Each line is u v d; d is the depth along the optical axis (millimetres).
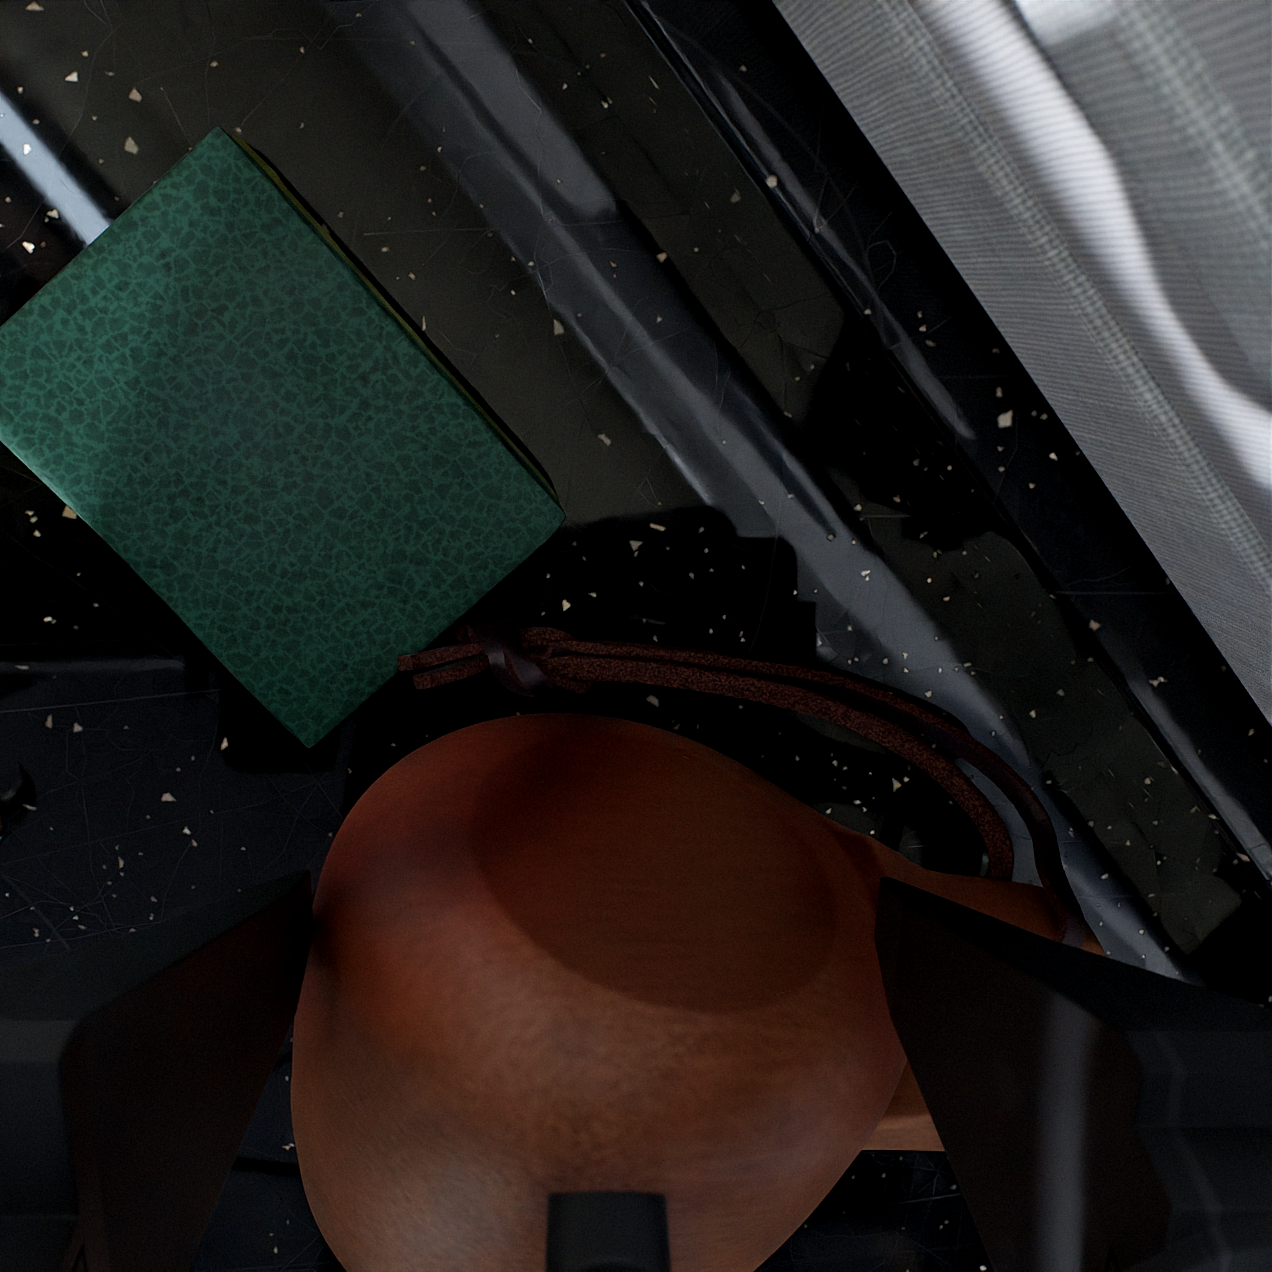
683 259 266
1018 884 263
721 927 219
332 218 259
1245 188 100
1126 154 109
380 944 208
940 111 159
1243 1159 140
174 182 234
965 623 287
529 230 263
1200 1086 142
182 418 241
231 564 247
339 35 253
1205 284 112
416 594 251
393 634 253
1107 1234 150
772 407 274
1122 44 98
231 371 241
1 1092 139
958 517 236
